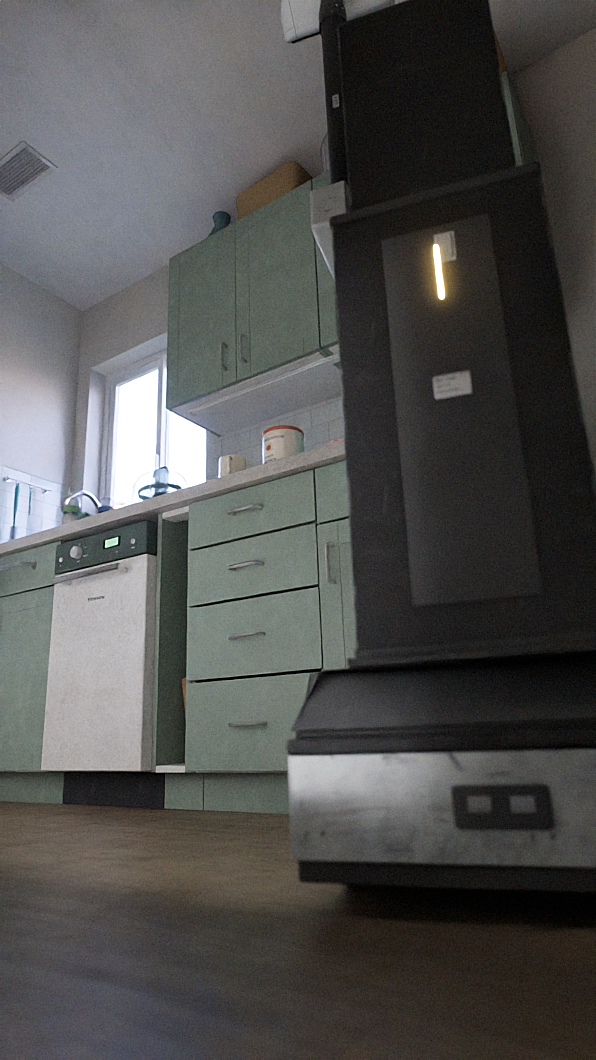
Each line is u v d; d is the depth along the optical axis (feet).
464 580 2.510
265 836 4.313
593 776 2.216
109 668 6.552
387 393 2.833
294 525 5.766
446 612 2.506
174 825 4.991
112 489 10.882
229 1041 1.478
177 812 5.807
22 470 10.190
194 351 8.297
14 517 9.687
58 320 11.372
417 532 2.618
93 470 10.950
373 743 2.463
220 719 5.720
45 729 6.887
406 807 2.374
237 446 8.952
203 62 7.556
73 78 7.683
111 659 6.565
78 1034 1.541
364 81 3.445
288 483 5.888
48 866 3.576
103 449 11.168
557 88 7.434
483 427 2.649
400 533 2.647
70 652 6.940
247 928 2.318
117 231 10.039
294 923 2.357
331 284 7.250
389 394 2.828
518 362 2.683
